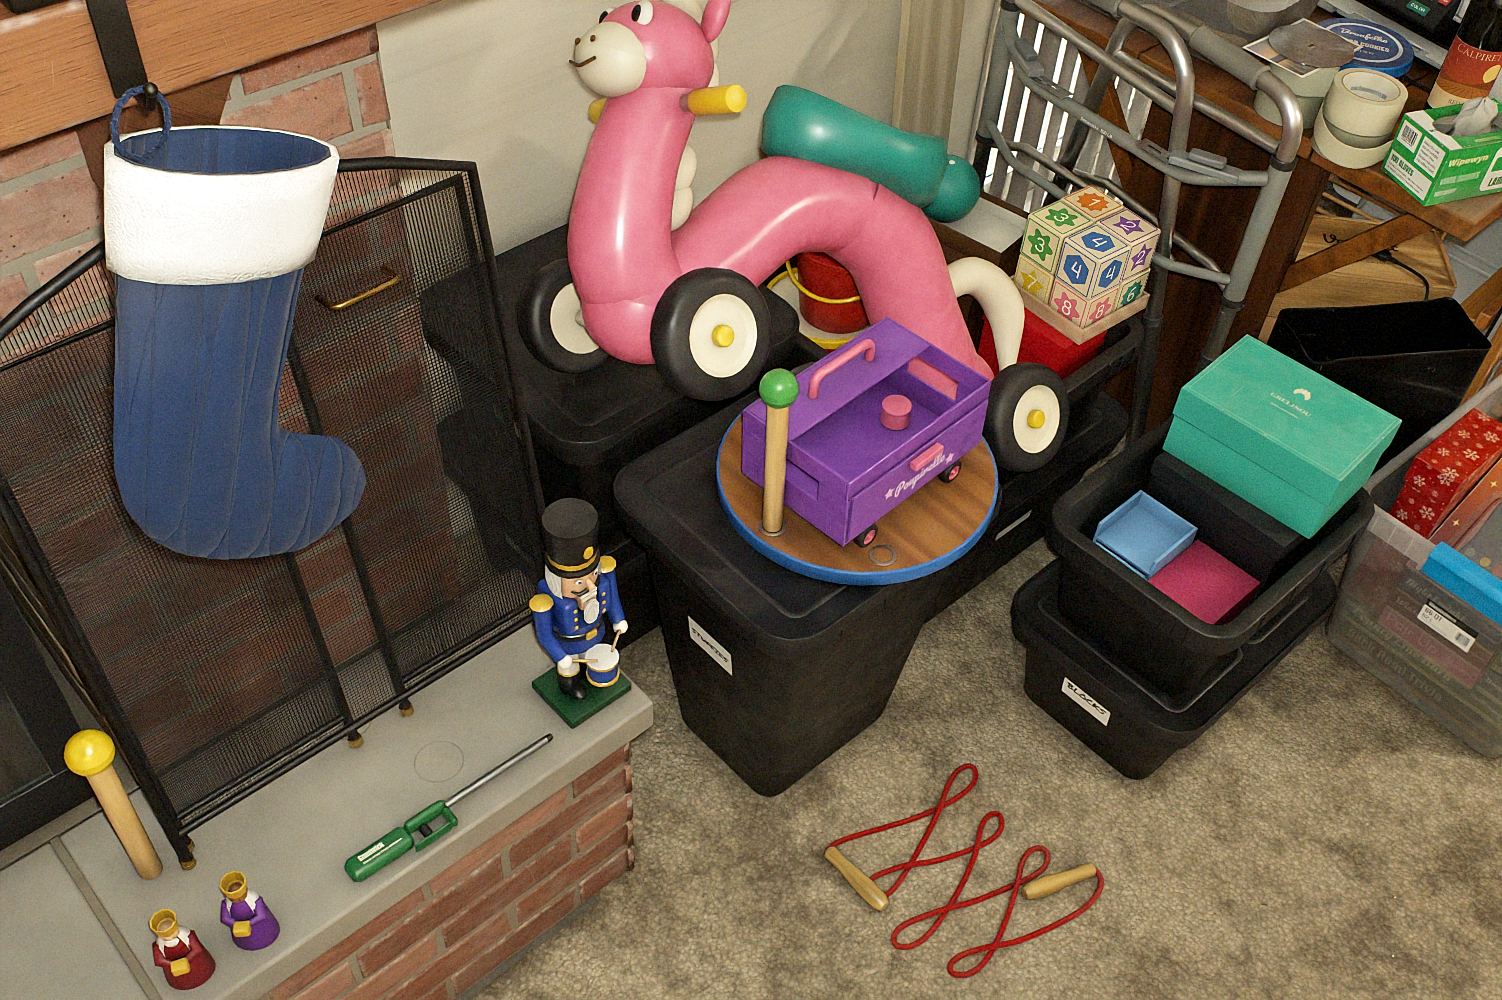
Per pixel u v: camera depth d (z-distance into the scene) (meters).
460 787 1.576
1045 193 3.160
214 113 1.034
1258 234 1.976
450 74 1.817
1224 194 2.229
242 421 1.021
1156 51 2.148
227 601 1.377
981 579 2.339
